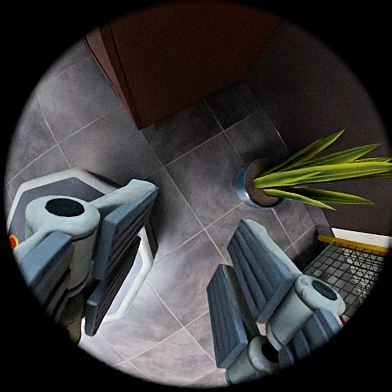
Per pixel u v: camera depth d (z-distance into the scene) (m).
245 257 0.072
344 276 0.793
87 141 0.716
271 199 0.666
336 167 0.289
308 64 0.472
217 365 0.057
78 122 0.711
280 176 0.475
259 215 0.845
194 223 0.785
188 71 0.479
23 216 0.434
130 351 0.703
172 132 0.785
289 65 0.530
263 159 0.670
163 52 0.355
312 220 0.899
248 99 0.804
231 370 0.053
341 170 0.281
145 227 0.541
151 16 0.248
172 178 0.776
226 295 0.075
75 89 0.711
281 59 0.539
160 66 0.394
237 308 0.067
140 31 0.270
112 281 0.058
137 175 0.749
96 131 0.724
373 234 0.586
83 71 0.719
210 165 0.811
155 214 0.756
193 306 0.768
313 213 0.862
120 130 0.744
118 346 0.695
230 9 0.314
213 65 0.519
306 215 0.895
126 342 0.703
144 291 0.732
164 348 0.733
